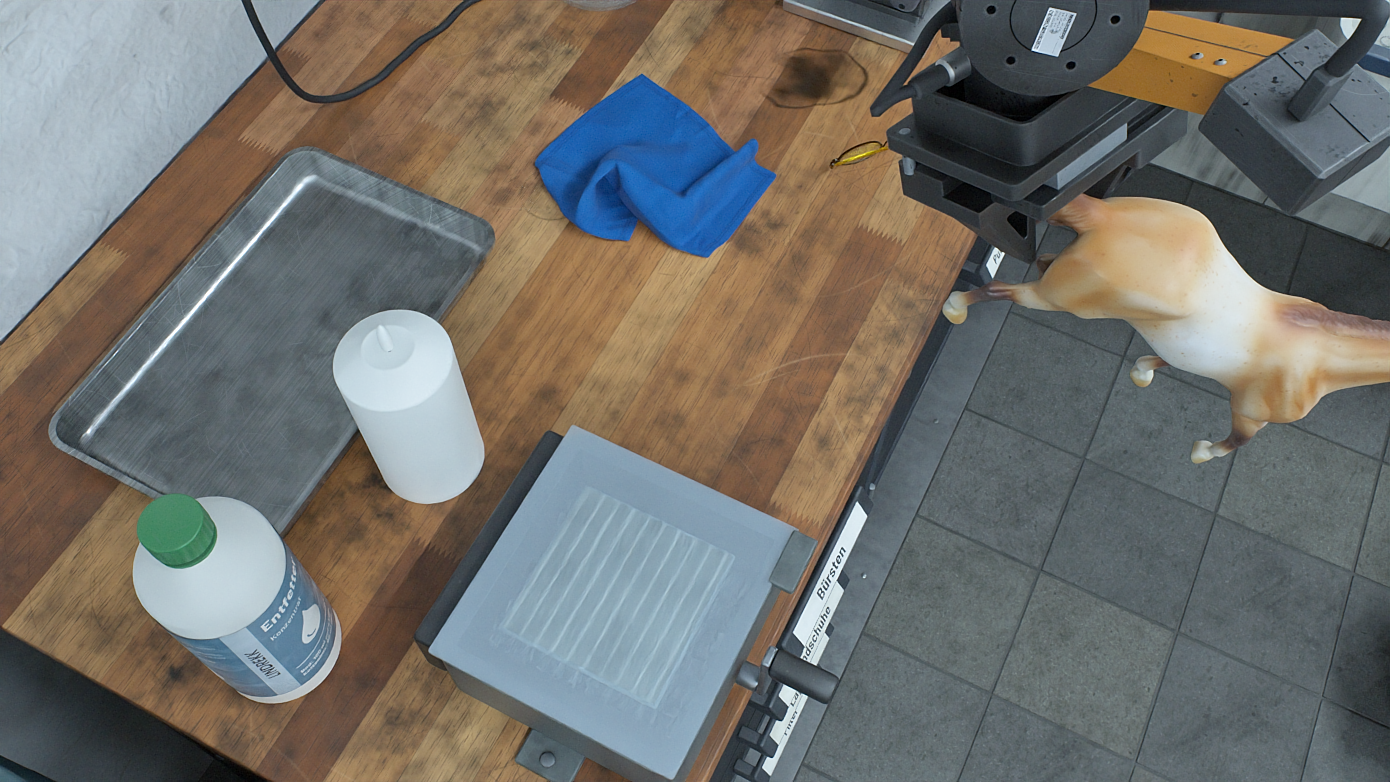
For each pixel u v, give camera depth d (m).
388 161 1.021
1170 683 1.652
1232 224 2.041
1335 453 1.829
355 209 0.994
